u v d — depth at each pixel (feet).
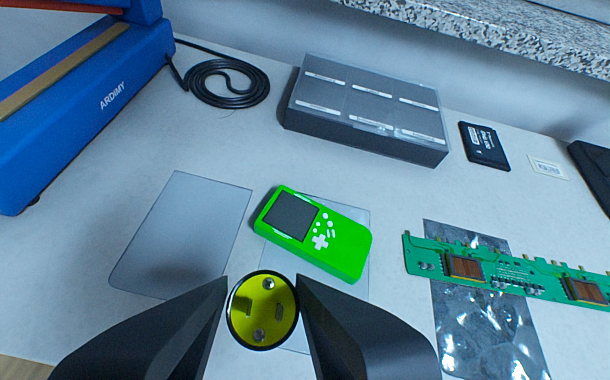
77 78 0.981
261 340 0.385
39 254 0.806
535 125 1.805
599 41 1.469
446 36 1.495
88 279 0.791
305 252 0.898
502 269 1.064
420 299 0.941
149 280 0.819
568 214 1.337
